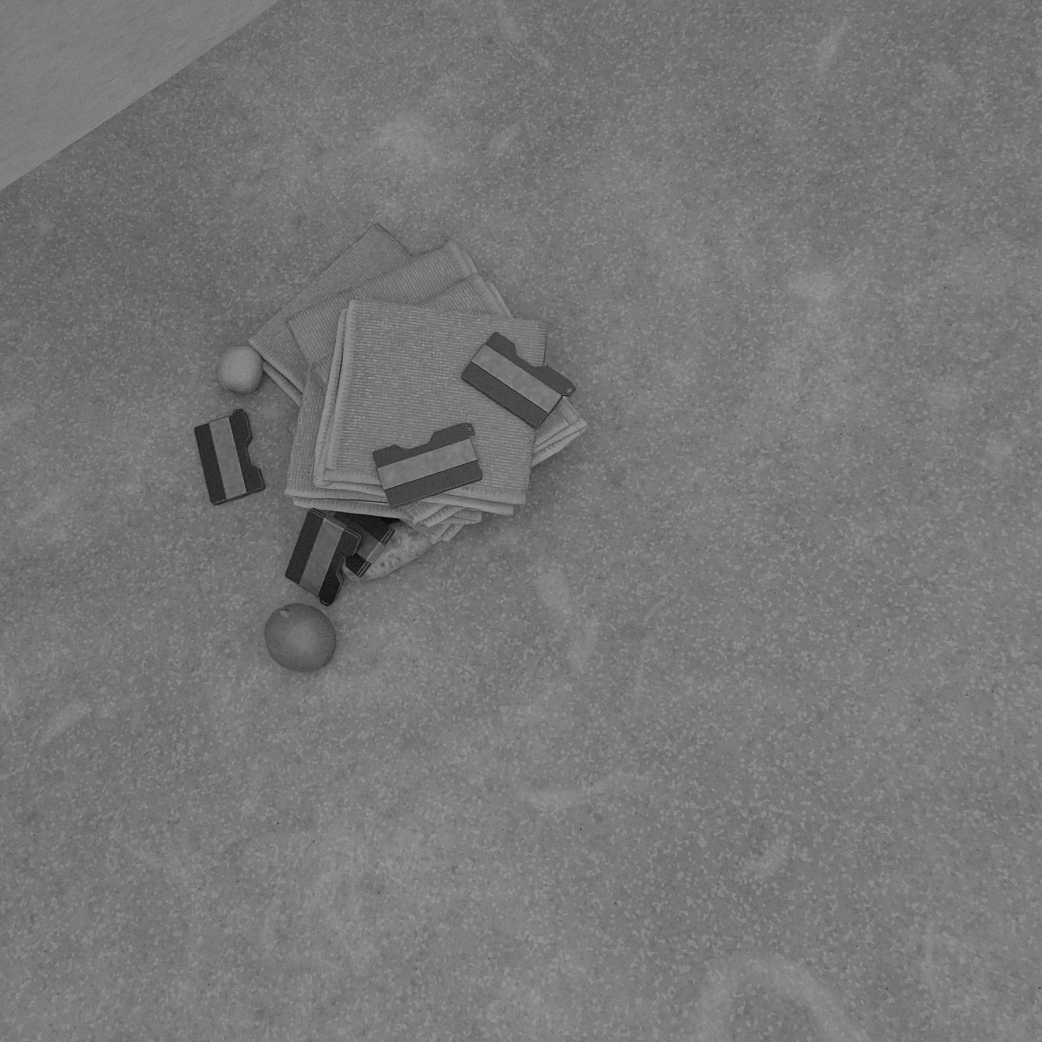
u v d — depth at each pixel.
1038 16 0.989
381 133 1.067
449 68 1.074
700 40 1.038
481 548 0.937
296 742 0.915
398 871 0.874
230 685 0.938
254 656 0.942
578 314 0.983
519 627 0.912
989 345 0.917
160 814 0.917
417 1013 0.844
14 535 1.008
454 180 1.041
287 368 0.998
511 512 0.854
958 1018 0.790
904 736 0.843
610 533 0.922
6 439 1.037
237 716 0.929
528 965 0.840
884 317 0.937
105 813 0.924
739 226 0.981
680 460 0.930
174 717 0.938
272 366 1.009
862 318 0.940
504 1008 0.835
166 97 1.115
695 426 0.937
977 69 0.985
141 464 1.009
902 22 1.009
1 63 1.005
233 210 1.069
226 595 0.961
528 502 0.941
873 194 0.969
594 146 1.027
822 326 0.944
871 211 0.965
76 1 0.998
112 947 0.893
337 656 0.930
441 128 1.058
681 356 0.956
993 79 0.980
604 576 0.913
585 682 0.891
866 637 0.867
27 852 0.926
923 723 0.844
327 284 1.015
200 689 0.941
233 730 0.926
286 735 0.918
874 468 0.903
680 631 0.890
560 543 0.927
